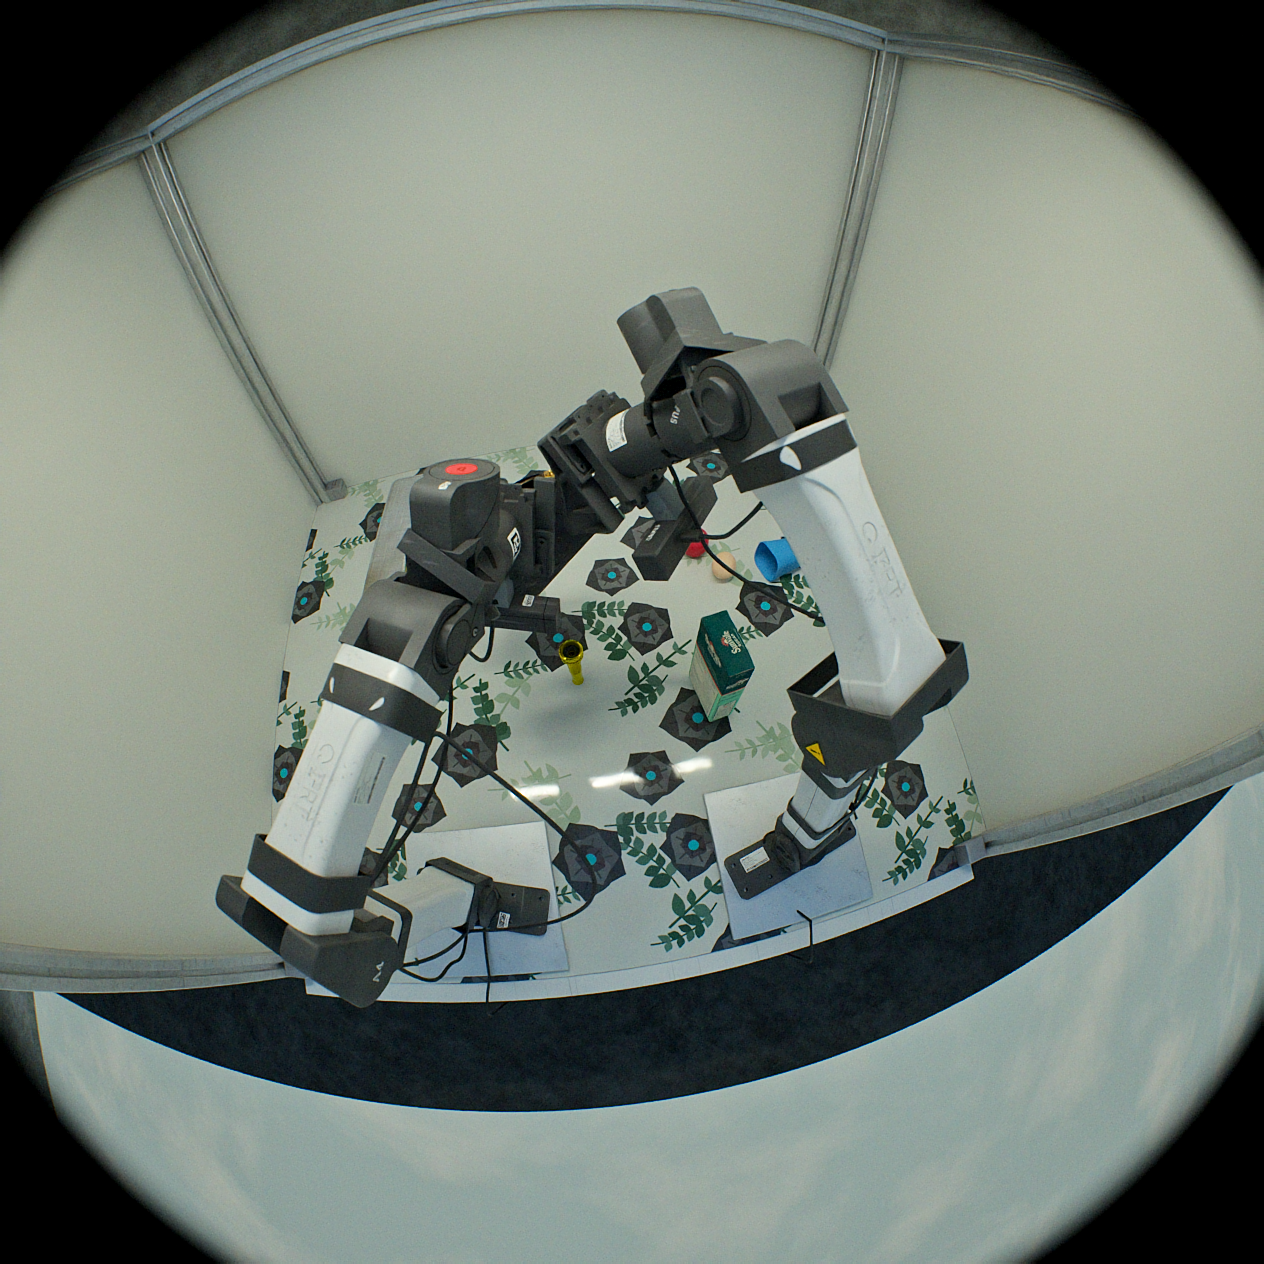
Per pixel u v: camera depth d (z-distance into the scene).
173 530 0.513
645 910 0.633
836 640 0.308
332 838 0.244
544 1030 1.231
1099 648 0.416
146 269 0.340
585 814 0.699
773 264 0.722
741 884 0.628
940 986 1.221
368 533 0.953
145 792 0.404
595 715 0.769
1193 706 0.277
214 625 0.610
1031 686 0.548
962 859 0.622
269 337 0.638
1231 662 0.225
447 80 0.345
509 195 0.550
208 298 0.496
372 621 0.302
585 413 0.376
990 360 0.486
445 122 0.408
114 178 0.193
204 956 0.392
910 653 0.274
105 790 0.336
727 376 0.248
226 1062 1.015
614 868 0.662
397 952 0.302
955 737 0.734
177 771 0.475
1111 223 0.205
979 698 0.670
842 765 0.336
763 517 0.952
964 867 0.633
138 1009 1.026
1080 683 0.453
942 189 0.410
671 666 0.806
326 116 0.333
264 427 0.760
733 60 0.360
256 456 0.739
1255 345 0.116
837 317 0.801
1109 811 0.376
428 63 0.310
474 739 0.751
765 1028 1.219
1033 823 0.505
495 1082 1.132
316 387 0.773
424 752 0.318
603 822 0.693
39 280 0.162
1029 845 0.510
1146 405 0.273
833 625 0.304
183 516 0.536
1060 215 0.262
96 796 0.320
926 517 0.741
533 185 0.542
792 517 0.283
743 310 0.815
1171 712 0.308
